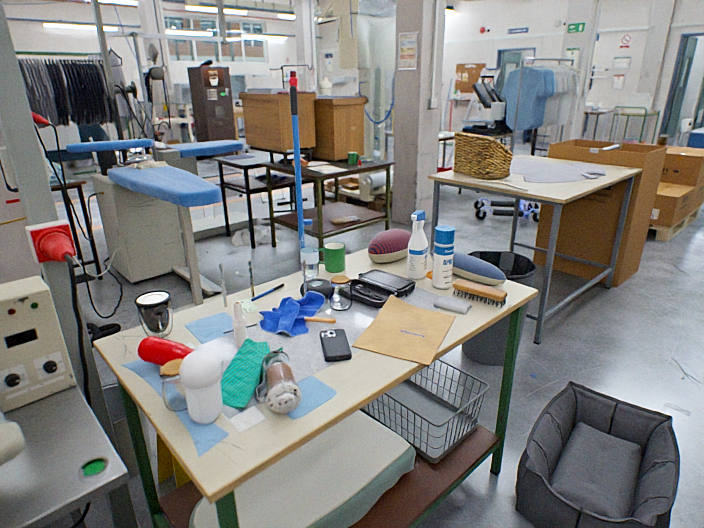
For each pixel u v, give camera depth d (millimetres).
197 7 10724
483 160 2808
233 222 4795
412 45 4325
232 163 4126
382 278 1581
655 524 1451
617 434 1964
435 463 1654
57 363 1043
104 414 1388
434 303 1449
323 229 3884
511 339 1622
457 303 1436
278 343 1256
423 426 1824
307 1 10589
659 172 3429
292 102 1667
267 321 1333
